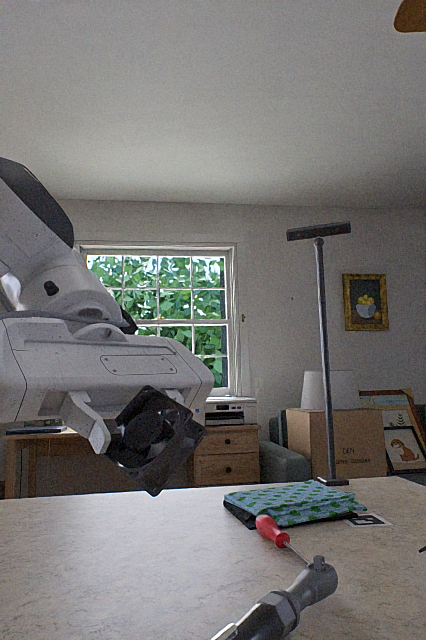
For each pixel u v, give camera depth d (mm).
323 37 1938
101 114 2442
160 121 2521
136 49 1978
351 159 3011
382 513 898
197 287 3657
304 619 504
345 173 3211
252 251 3663
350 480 1204
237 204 3700
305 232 1262
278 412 3515
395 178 3312
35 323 365
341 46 1993
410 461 2976
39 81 2167
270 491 967
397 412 3240
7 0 1712
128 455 325
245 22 1847
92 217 3523
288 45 1979
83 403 333
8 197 393
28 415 328
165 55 2019
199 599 558
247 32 1900
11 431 2703
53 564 681
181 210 3629
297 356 3596
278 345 3587
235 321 3566
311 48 2000
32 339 360
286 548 722
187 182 3286
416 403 3679
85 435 331
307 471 2551
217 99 2340
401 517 868
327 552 700
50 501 1065
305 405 2882
